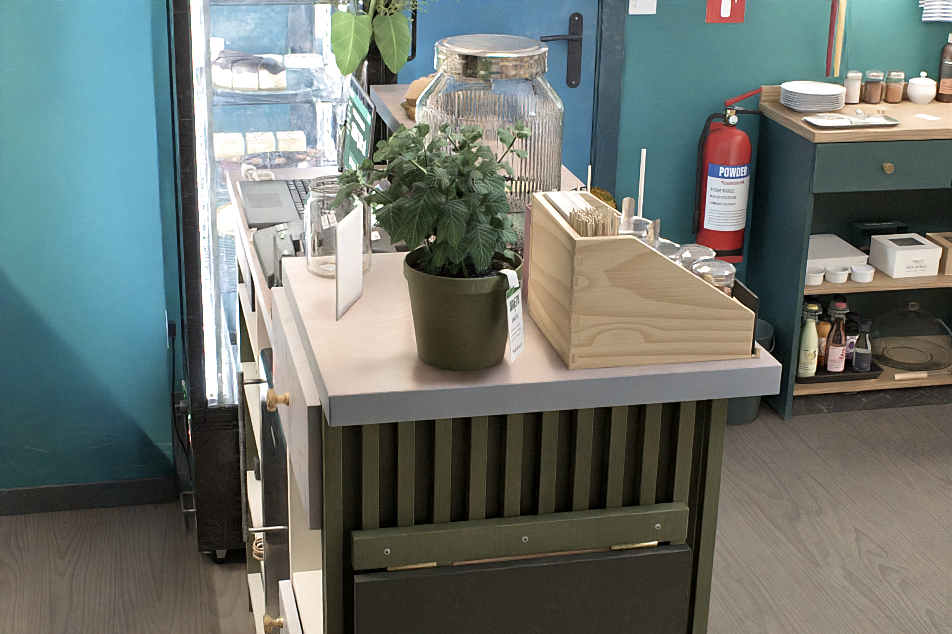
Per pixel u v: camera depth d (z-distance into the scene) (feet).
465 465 5.959
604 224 5.635
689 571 6.125
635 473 6.149
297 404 6.098
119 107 11.685
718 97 14.769
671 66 14.547
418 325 5.744
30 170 11.699
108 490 12.740
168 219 13.956
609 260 5.648
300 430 6.039
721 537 12.565
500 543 5.949
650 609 6.145
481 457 5.882
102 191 11.883
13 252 11.891
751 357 5.926
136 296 12.242
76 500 12.706
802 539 12.563
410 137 5.357
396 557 5.865
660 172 14.908
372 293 6.542
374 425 5.729
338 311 6.207
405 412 5.575
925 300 16.065
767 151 14.814
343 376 5.659
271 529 8.756
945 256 14.806
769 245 14.896
